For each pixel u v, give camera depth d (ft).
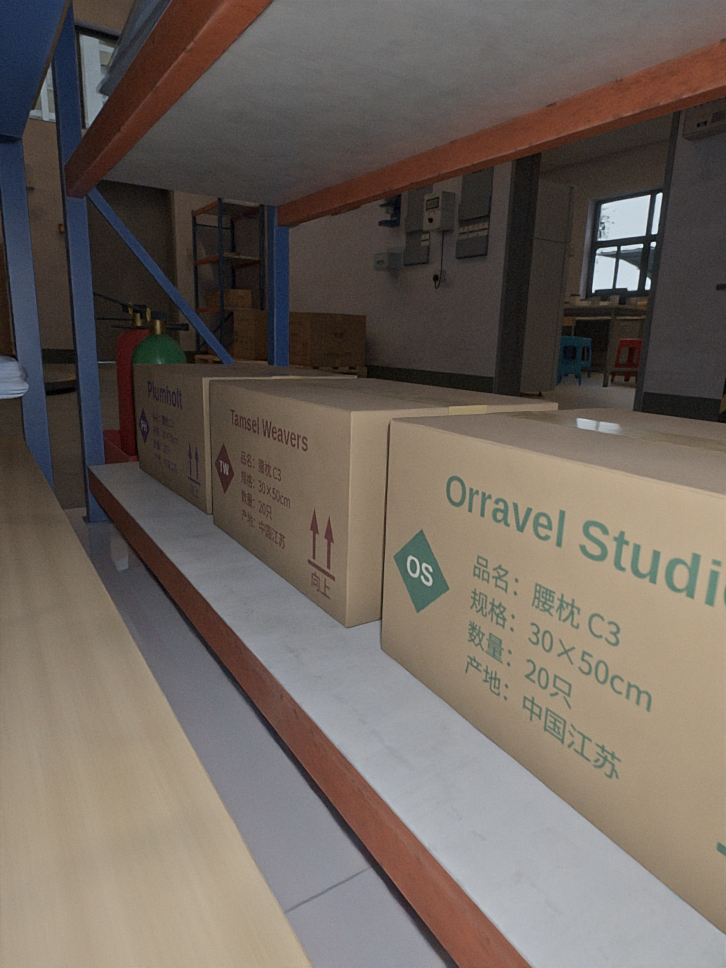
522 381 14.292
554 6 1.605
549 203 13.554
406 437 1.494
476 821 1.108
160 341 4.886
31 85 1.796
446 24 1.714
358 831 1.260
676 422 1.647
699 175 9.037
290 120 2.519
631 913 0.938
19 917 0.692
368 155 2.966
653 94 1.930
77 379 3.823
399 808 1.132
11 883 0.734
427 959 1.254
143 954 0.655
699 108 8.694
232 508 2.537
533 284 13.817
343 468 1.732
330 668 1.603
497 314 12.715
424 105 2.311
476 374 13.420
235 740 1.911
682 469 1.010
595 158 28.536
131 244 3.811
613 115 2.051
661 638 0.946
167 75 1.813
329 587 1.878
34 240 20.603
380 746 1.303
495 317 12.771
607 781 1.063
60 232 20.859
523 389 14.367
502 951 0.910
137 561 3.366
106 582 3.073
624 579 0.994
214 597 2.011
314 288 19.112
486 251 12.750
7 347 11.194
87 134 2.842
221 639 1.906
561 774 1.155
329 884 1.419
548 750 1.179
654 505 0.935
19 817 0.833
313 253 18.942
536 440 1.263
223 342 21.720
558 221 13.820
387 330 16.060
